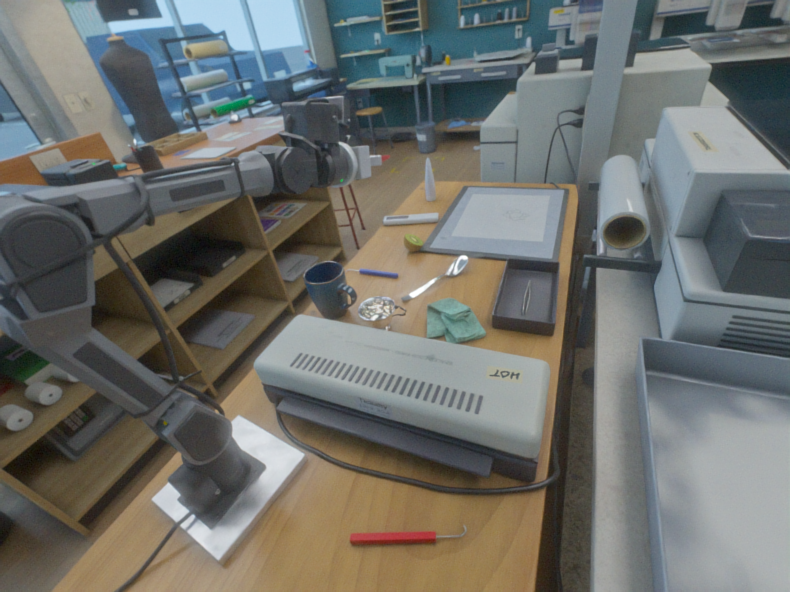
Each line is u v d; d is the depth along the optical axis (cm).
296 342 64.7
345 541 48.8
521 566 44.3
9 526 147.1
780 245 49.4
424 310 84.5
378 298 82.0
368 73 526.1
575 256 142.3
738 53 332.4
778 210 59.2
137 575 48.0
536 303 81.2
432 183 128.1
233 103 342.7
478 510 49.8
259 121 231.1
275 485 54.4
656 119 119.5
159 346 177.0
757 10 356.6
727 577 40.9
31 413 127.2
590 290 142.2
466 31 453.8
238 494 53.5
